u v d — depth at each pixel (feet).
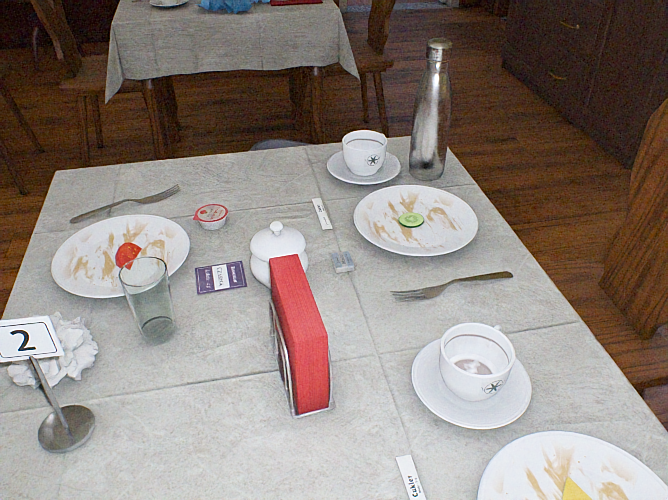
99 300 2.718
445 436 2.126
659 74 7.764
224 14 6.616
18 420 2.174
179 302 2.709
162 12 6.700
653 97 7.970
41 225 3.215
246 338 2.524
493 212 3.322
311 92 7.602
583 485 1.932
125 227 3.121
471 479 1.987
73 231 3.168
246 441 2.109
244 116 10.169
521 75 11.484
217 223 3.153
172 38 6.590
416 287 2.796
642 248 3.811
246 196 3.457
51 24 7.110
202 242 3.087
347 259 2.915
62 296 2.740
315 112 7.731
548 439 2.041
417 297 2.725
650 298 3.740
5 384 2.313
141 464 2.031
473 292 2.767
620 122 8.596
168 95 9.293
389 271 2.894
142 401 2.251
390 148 3.952
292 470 2.015
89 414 2.168
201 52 6.742
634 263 3.887
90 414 2.168
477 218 3.272
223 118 10.104
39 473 1.998
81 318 2.517
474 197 3.451
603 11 8.630
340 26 6.900
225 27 6.631
